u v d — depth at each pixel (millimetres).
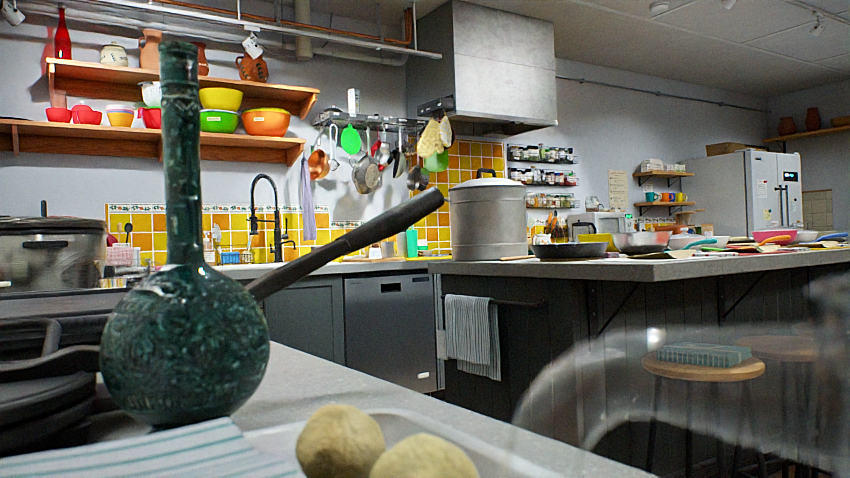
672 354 1733
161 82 360
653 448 1775
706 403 2282
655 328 2130
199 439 231
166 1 3240
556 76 5258
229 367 333
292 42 3993
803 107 6873
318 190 4064
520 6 4132
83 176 3315
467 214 2352
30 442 329
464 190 2359
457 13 3968
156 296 332
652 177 6000
